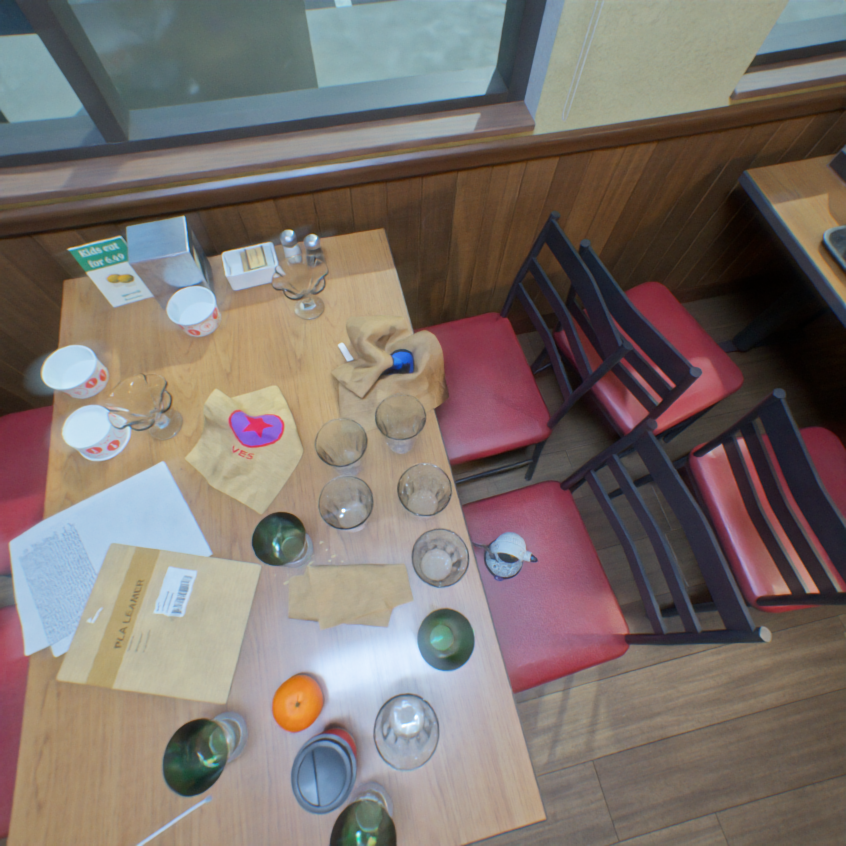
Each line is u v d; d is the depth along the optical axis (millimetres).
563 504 1160
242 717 746
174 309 1020
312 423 954
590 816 1295
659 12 937
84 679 760
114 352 1013
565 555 1107
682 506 835
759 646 1475
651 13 935
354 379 934
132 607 800
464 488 1665
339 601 809
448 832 693
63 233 1059
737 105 1172
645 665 1447
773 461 1213
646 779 1331
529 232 1407
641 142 1194
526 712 1390
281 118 1025
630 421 1258
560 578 1085
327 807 604
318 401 974
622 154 1225
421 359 940
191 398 972
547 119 1087
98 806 699
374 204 1185
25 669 992
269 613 808
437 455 931
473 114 1081
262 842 685
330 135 1042
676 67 1048
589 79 1025
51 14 790
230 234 1165
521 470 1696
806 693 1426
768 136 1287
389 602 799
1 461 1176
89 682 758
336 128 1052
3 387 1488
